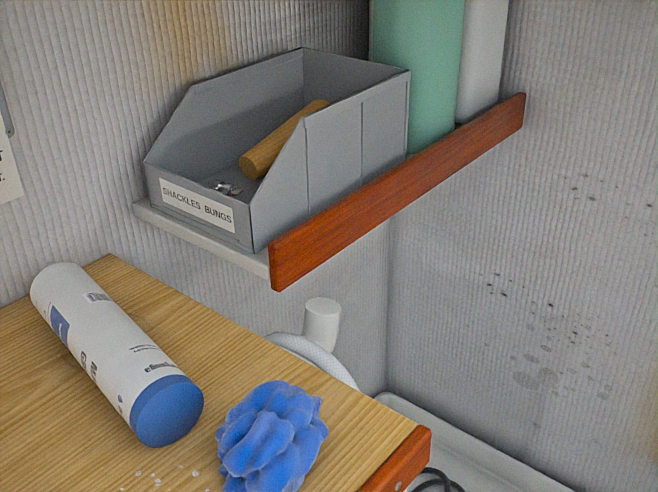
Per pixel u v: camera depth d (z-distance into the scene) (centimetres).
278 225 72.1
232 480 51.2
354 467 53.1
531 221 111.6
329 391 60.3
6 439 56.3
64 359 64.7
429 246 128.4
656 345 106.4
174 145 79.6
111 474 53.0
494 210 115.4
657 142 93.3
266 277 69.2
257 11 87.1
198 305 71.6
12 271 72.0
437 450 144.6
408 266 134.2
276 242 66.8
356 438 55.6
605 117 96.5
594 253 106.6
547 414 127.1
